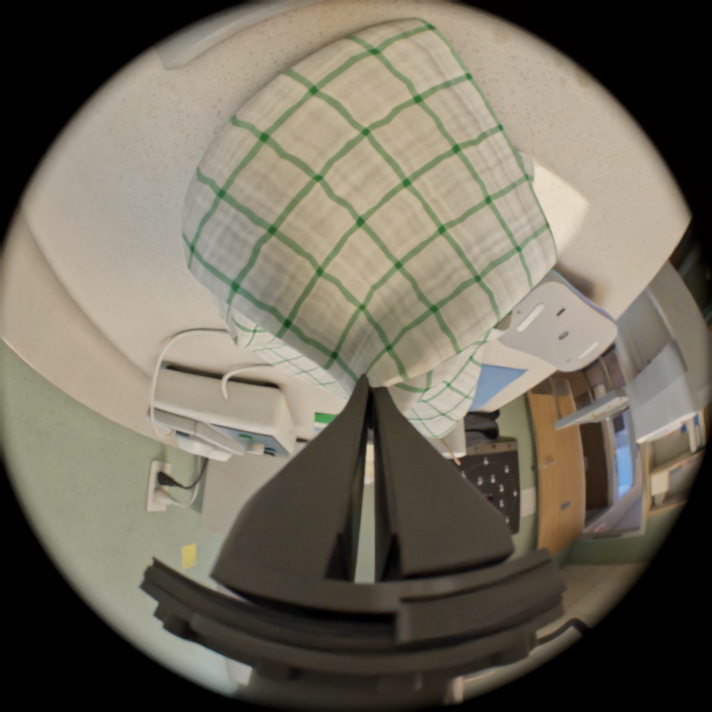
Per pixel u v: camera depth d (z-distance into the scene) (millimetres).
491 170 55
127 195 66
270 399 248
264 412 240
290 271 75
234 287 71
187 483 436
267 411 241
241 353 210
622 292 92
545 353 129
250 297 74
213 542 497
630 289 86
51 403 103
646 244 50
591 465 2063
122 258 103
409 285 88
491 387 243
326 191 65
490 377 221
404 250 82
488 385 238
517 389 249
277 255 71
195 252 64
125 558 146
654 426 215
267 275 72
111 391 215
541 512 1324
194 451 241
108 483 185
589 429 2336
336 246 78
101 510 147
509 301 80
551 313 103
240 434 247
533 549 1244
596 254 79
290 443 347
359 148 55
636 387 328
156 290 135
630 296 91
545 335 117
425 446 53
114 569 105
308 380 235
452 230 74
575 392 2585
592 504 1712
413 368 84
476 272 78
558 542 1114
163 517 307
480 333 83
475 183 60
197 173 52
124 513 198
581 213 64
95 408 178
